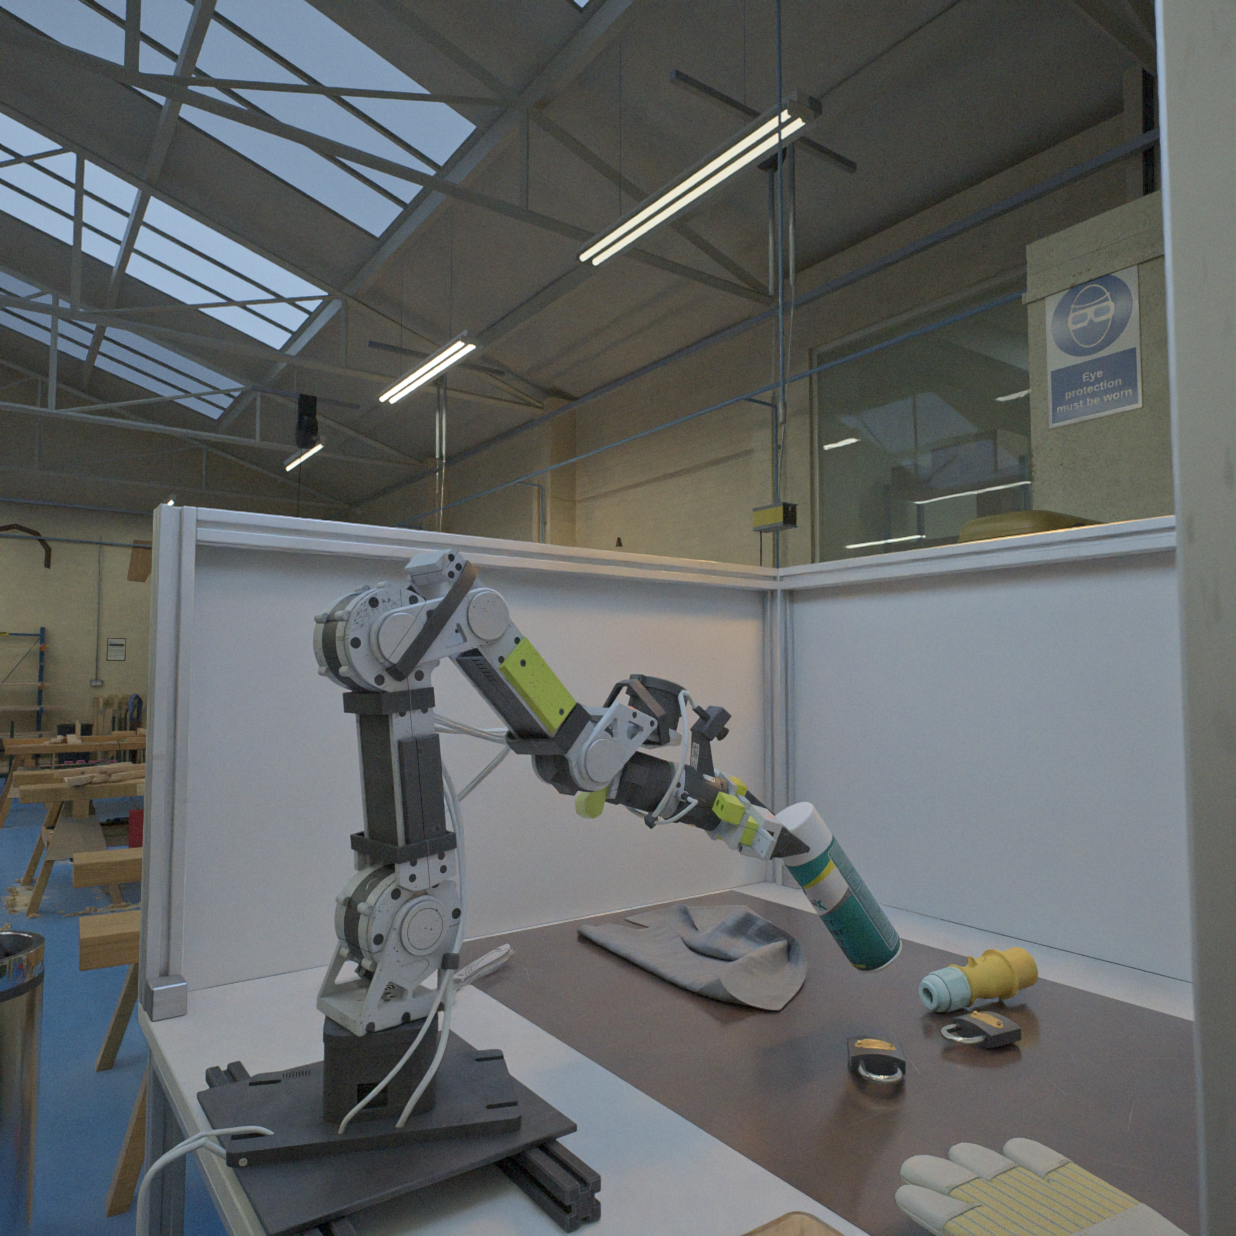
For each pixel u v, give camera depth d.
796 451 5.952
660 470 7.651
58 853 4.644
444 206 6.230
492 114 5.491
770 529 4.024
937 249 5.106
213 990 1.061
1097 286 2.212
